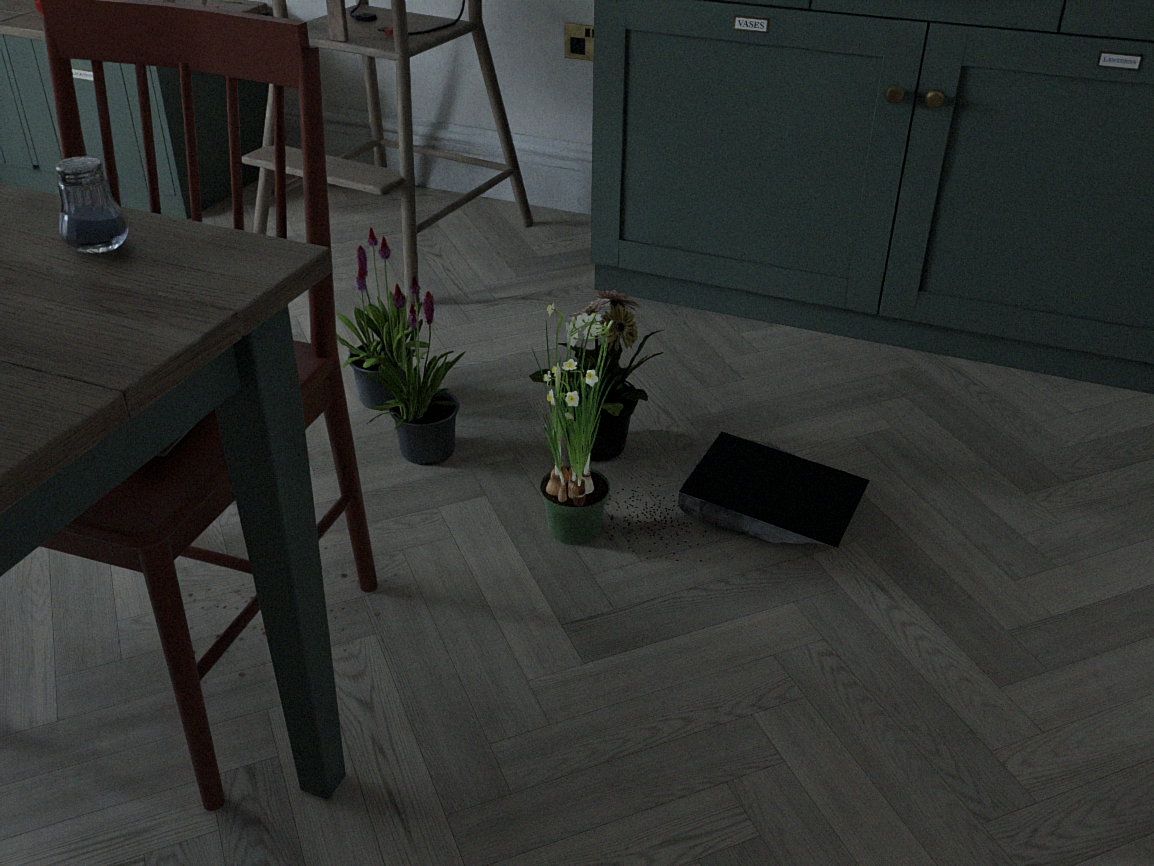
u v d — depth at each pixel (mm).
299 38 1369
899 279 2397
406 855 1429
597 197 2570
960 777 1536
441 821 1470
